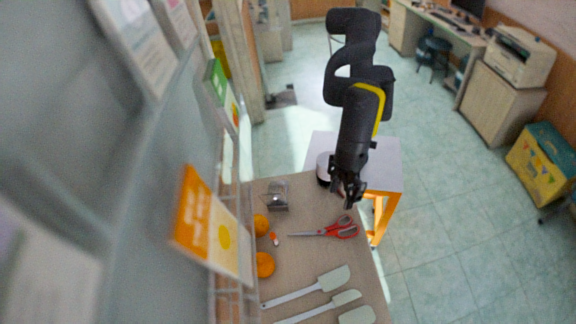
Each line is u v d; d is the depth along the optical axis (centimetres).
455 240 133.4
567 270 93.7
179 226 21.9
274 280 61.6
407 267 128.5
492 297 102.9
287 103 248.1
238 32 165.5
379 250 138.9
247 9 240.4
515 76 133.0
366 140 49.8
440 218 145.9
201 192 28.8
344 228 68.6
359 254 63.8
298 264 64.0
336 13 60.7
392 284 123.4
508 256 116.4
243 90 201.8
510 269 110.4
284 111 240.5
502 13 160.4
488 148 178.6
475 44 162.1
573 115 112.1
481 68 165.6
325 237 68.6
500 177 157.8
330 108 236.2
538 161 128.8
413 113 219.7
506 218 134.3
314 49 333.7
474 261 121.1
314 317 53.7
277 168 192.5
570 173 102.1
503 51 138.4
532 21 129.4
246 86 200.8
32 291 7.1
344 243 66.6
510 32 129.1
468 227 137.2
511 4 145.2
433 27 265.3
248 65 186.8
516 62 128.3
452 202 152.1
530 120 157.3
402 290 119.8
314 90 260.3
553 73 124.0
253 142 215.4
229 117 47.0
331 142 111.6
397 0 258.7
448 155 180.6
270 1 253.8
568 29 96.4
